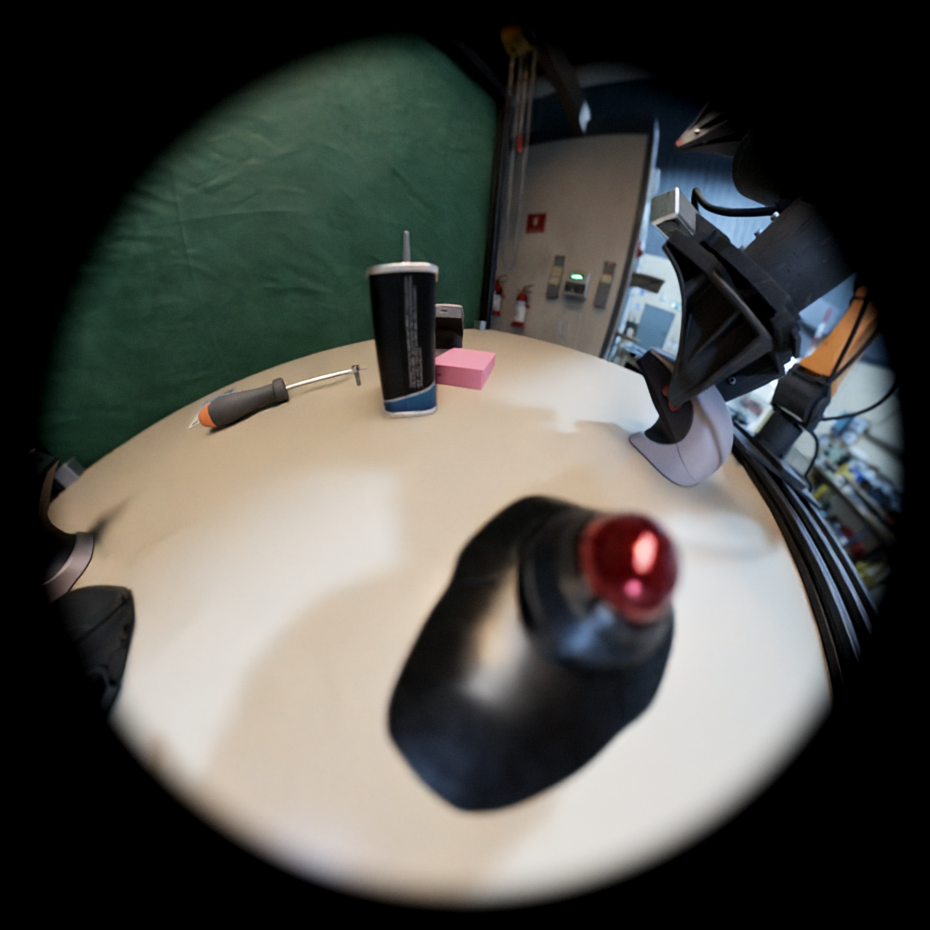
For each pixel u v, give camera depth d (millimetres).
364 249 327
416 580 69
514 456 128
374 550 76
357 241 303
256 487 91
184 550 51
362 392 194
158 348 118
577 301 1315
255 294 223
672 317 3013
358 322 437
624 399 255
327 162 134
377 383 215
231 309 202
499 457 126
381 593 64
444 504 97
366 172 194
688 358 87
